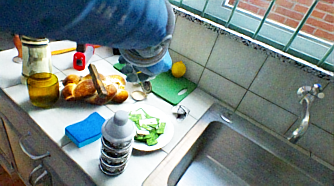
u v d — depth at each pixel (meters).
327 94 0.639
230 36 0.731
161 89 0.789
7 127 0.826
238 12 0.814
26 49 0.584
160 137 0.586
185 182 0.693
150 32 0.198
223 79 0.825
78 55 0.729
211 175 0.743
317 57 0.708
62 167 0.579
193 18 0.787
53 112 0.573
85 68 0.794
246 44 0.709
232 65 0.782
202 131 0.665
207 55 0.827
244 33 0.740
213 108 0.787
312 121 0.692
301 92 0.670
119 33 0.148
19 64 0.710
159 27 0.202
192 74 0.902
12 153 0.944
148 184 0.467
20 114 0.582
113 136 0.390
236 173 0.766
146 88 0.741
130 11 0.139
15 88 0.612
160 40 0.240
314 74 0.626
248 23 0.795
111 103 0.666
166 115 0.655
